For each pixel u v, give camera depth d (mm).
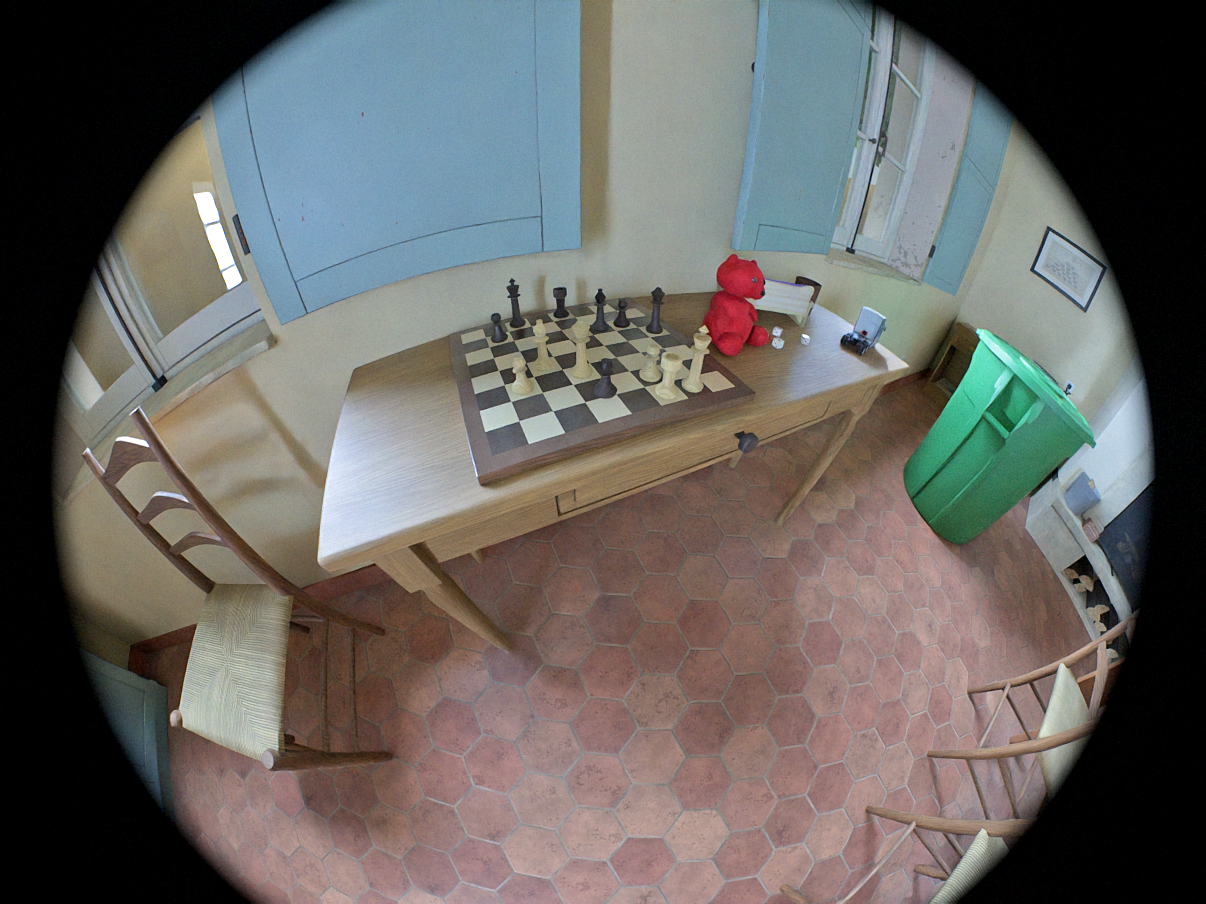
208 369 316
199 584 419
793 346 542
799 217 531
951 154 474
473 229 370
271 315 343
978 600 842
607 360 360
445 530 308
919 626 832
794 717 715
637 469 454
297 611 855
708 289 711
